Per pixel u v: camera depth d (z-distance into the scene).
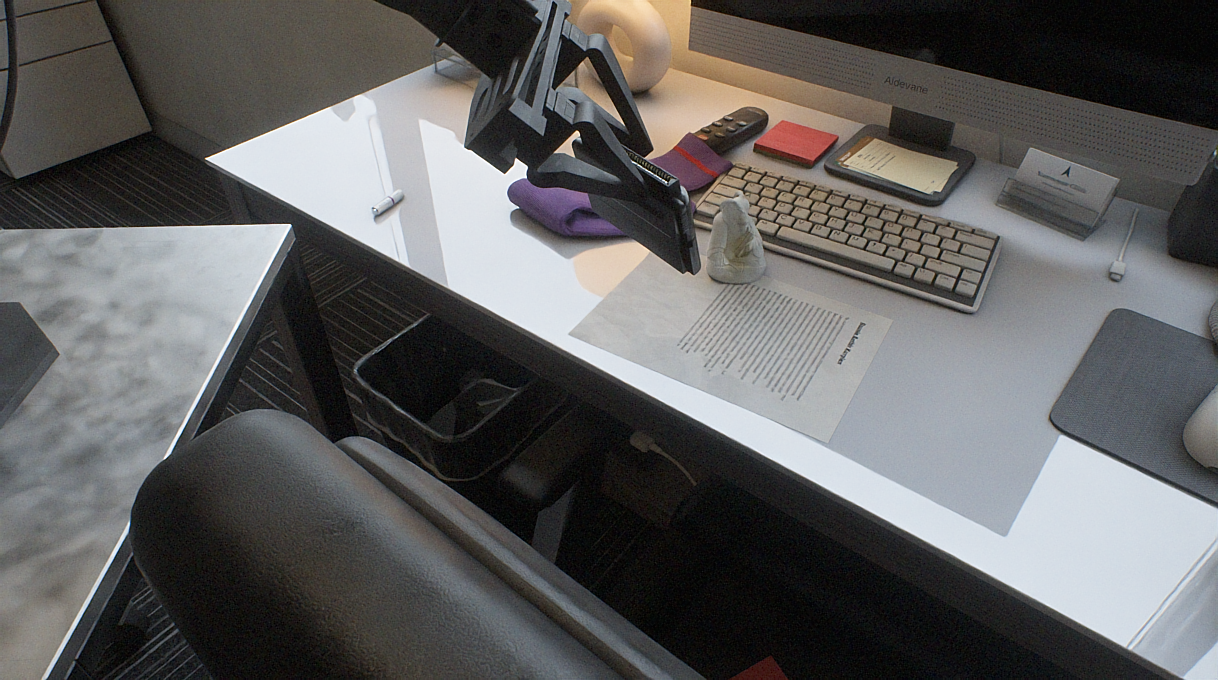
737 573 0.757
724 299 0.715
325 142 0.953
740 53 0.907
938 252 0.749
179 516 0.284
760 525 0.798
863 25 0.804
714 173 0.866
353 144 0.949
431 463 1.135
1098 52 0.691
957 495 0.545
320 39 1.715
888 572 0.741
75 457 0.550
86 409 0.586
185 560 0.275
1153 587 0.491
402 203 0.843
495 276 0.742
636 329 0.682
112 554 0.490
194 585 0.270
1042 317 0.696
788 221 0.793
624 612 0.708
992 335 0.677
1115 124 0.710
